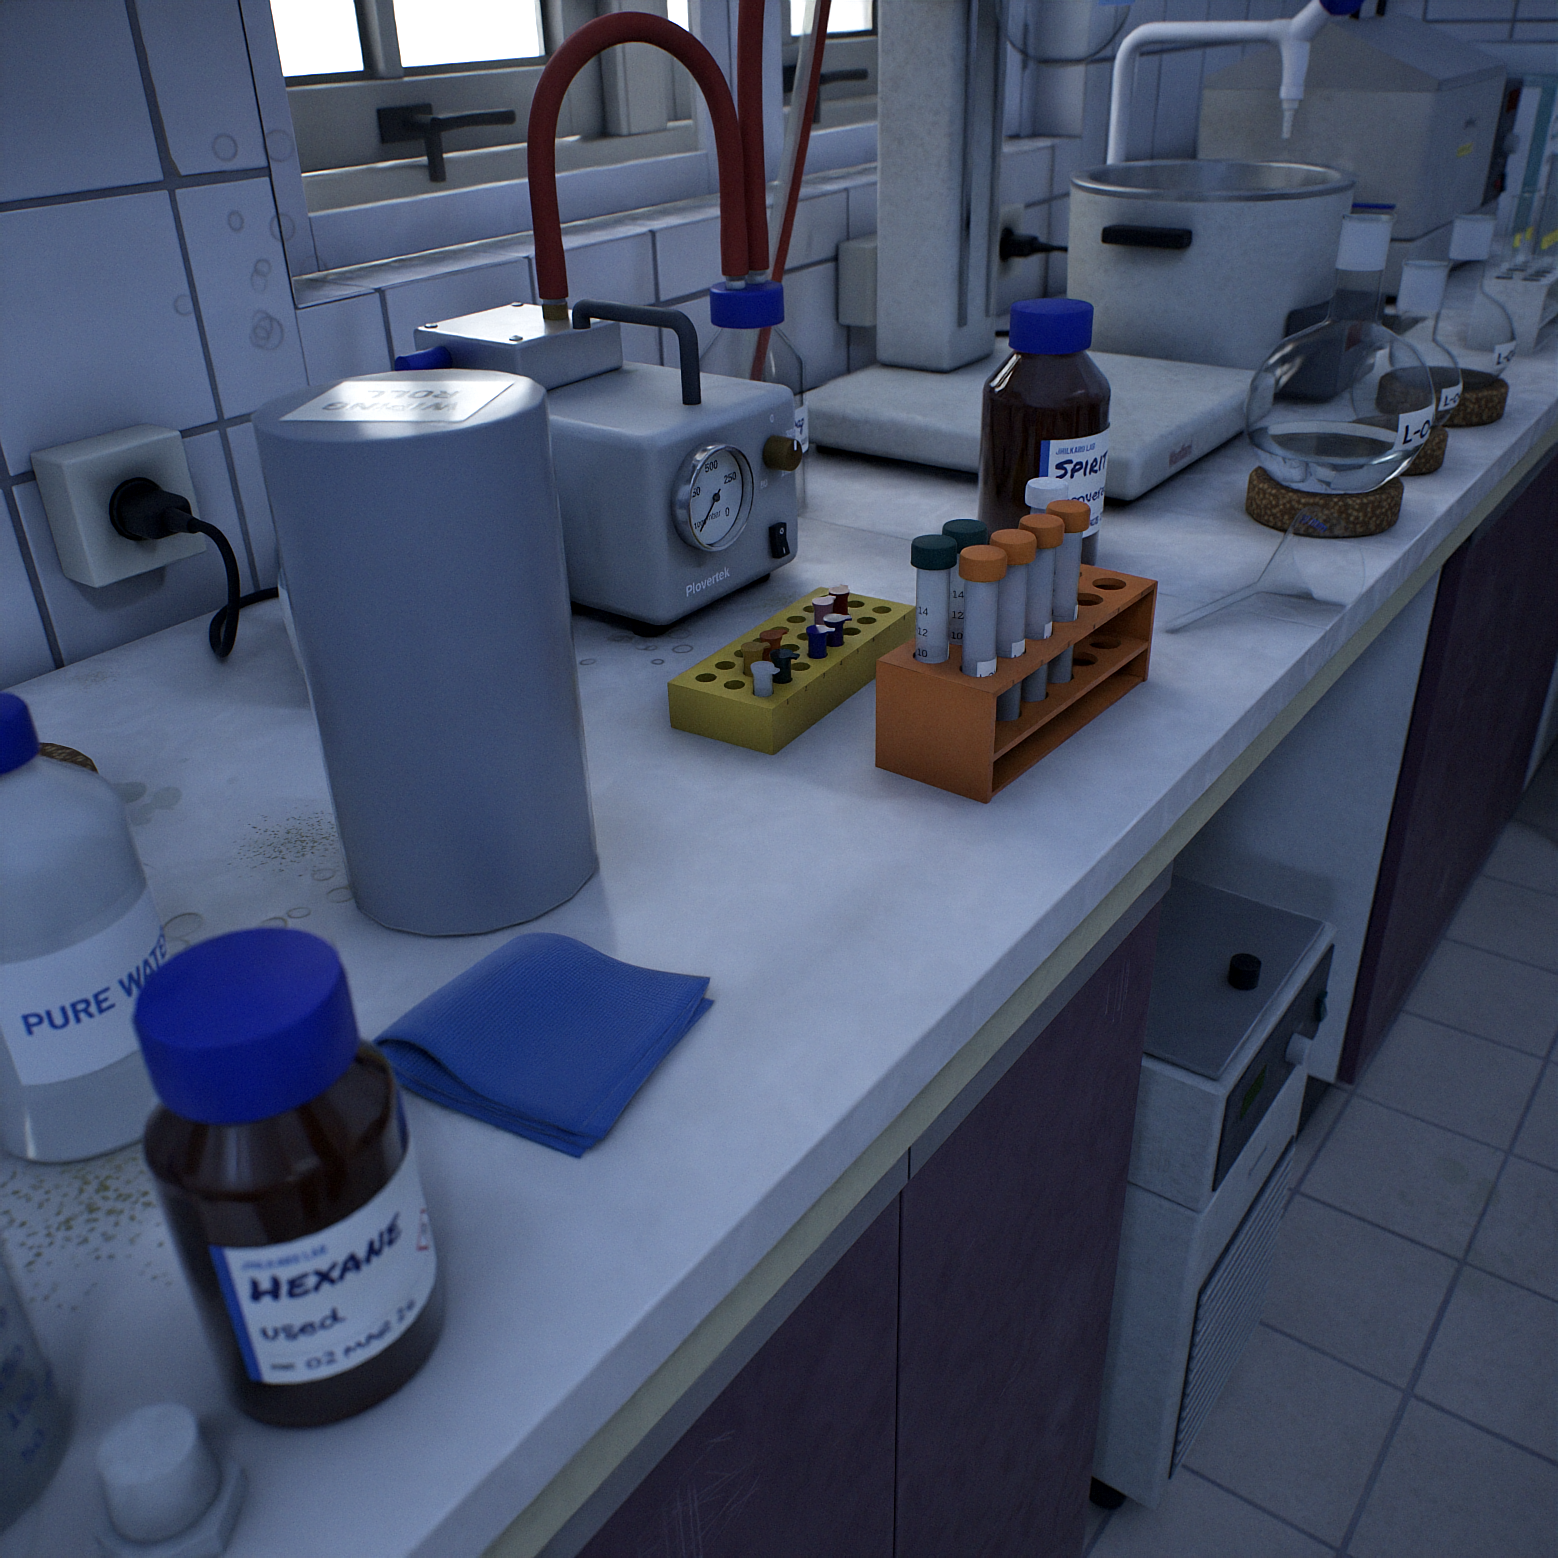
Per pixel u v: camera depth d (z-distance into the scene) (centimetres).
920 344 130.1
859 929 63.6
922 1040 57.2
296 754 79.7
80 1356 44.7
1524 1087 184.7
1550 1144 175.8
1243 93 173.4
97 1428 42.5
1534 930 214.3
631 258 123.8
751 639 84.8
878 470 122.2
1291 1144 131.7
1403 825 151.9
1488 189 190.6
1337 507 103.4
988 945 62.3
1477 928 215.2
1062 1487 108.3
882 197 126.3
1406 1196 169.0
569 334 94.4
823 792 74.3
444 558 55.8
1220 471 119.3
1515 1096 183.3
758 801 73.7
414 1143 52.6
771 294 104.3
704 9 132.5
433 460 54.0
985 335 133.2
